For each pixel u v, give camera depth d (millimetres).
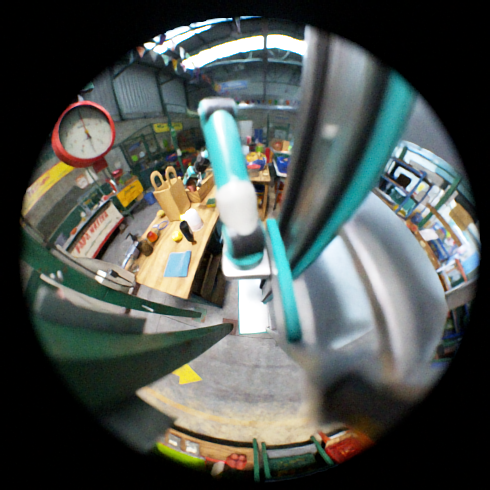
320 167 152
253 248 280
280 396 542
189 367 692
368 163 65
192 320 986
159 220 684
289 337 185
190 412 377
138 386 52
